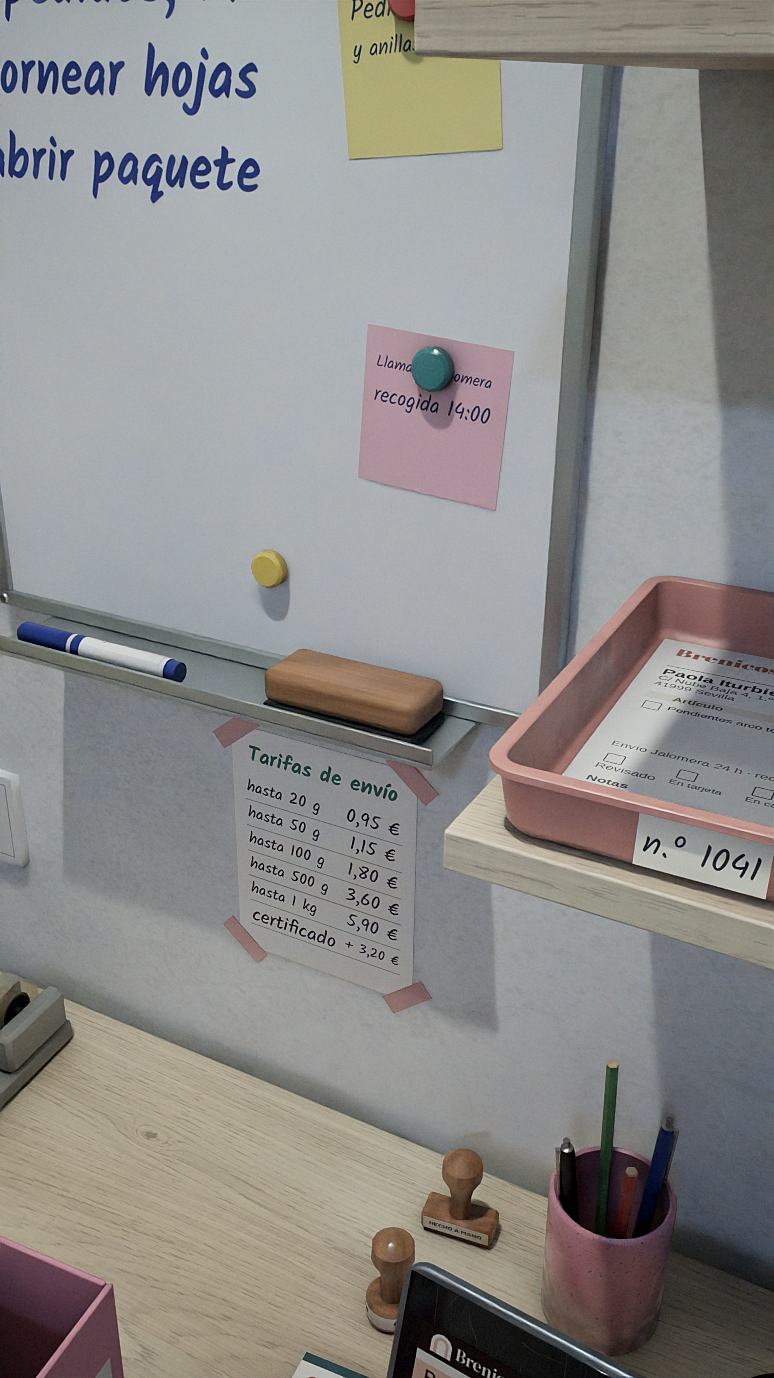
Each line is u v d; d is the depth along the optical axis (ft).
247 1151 3.062
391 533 2.484
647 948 2.607
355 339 2.360
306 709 2.524
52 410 2.783
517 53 1.138
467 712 2.542
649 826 1.552
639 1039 2.706
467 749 2.634
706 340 2.088
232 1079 3.281
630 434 2.210
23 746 3.314
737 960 2.514
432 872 2.807
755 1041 2.566
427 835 2.773
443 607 2.491
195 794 3.073
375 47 2.132
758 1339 2.621
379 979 3.008
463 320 2.243
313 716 2.515
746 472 2.139
